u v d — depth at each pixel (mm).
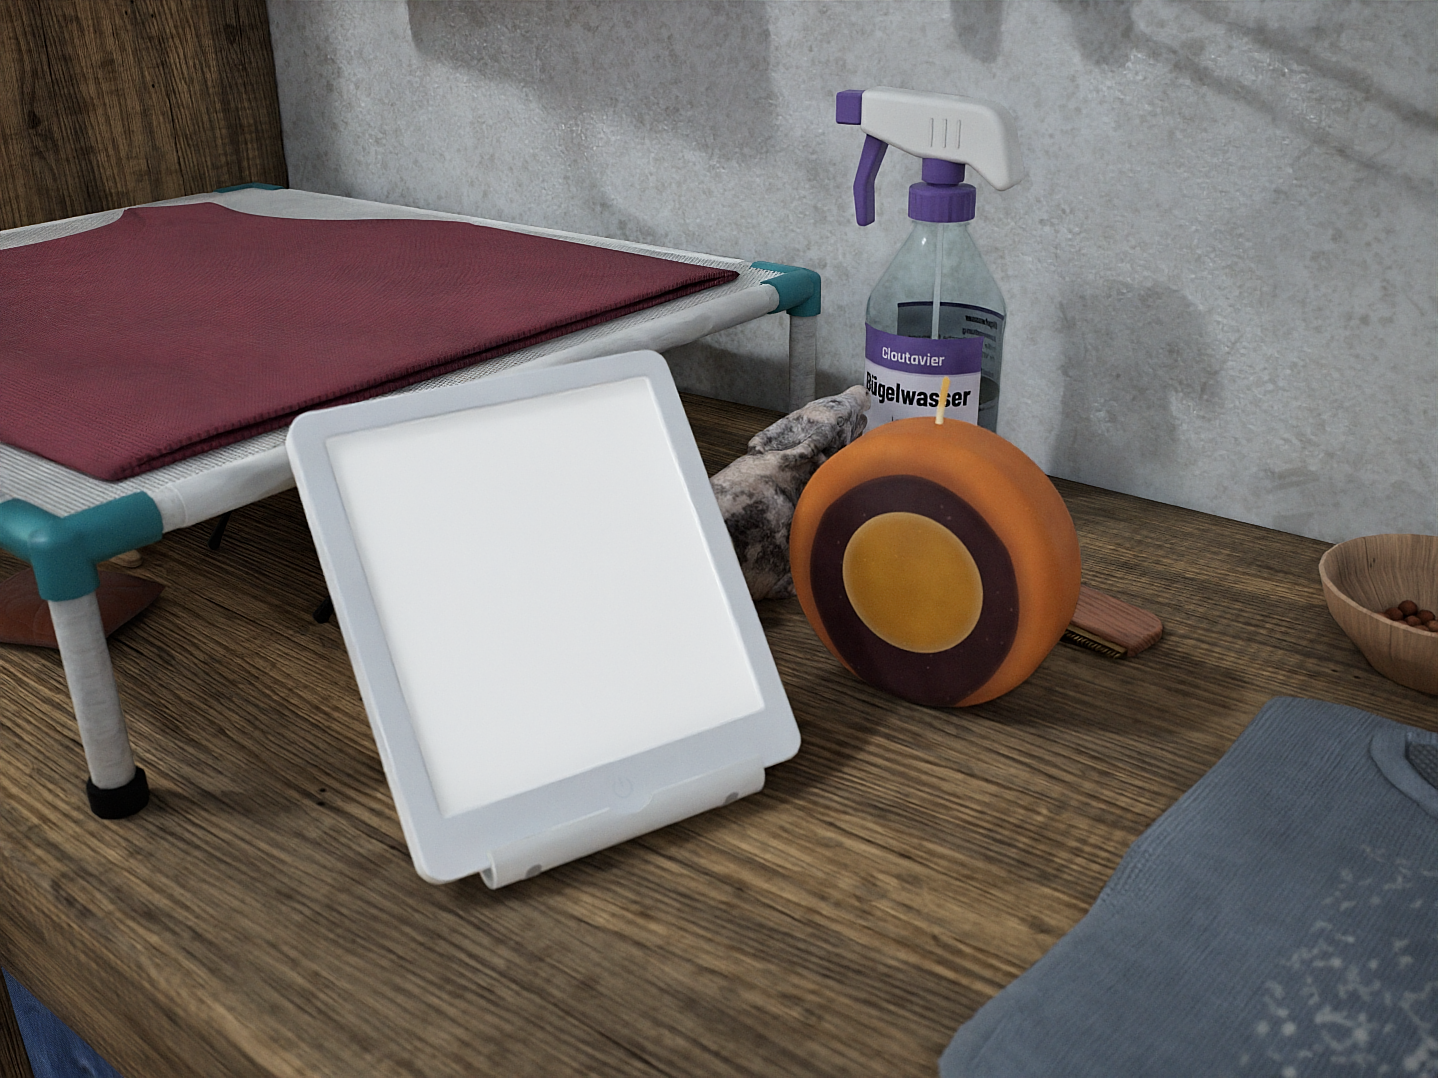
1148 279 735
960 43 755
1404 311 658
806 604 579
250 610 658
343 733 556
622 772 485
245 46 1112
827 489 551
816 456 661
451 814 456
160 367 610
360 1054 396
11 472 513
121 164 1054
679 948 437
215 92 1101
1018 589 522
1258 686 581
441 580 480
